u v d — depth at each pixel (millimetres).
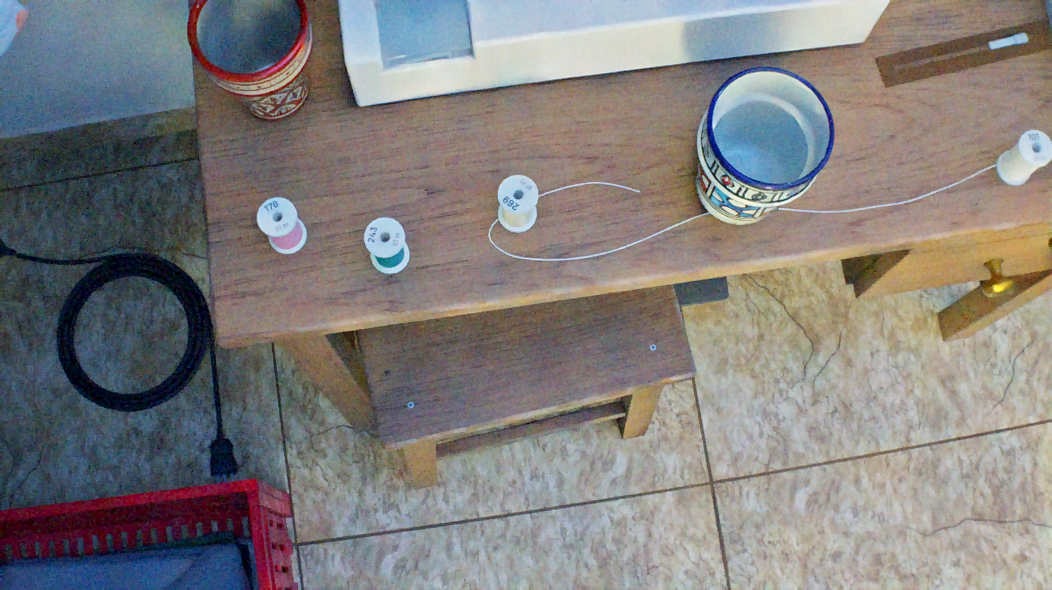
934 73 925
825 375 1632
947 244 1059
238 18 850
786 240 893
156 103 1615
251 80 796
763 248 891
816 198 901
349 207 895
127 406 1598
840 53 928
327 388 1269
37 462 1590
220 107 912
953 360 1638
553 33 837
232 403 1613
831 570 1572
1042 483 1600
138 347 1629
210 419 1608
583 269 886
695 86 920
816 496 1594
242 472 1592
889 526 1586
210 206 894
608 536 1580
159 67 1513
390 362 1173
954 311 1587
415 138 907
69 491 1582
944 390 1629
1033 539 1582
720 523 1585
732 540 1580
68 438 1599
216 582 1434
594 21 839
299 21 833
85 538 1560
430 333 1180
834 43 916
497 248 889
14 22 613
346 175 900
